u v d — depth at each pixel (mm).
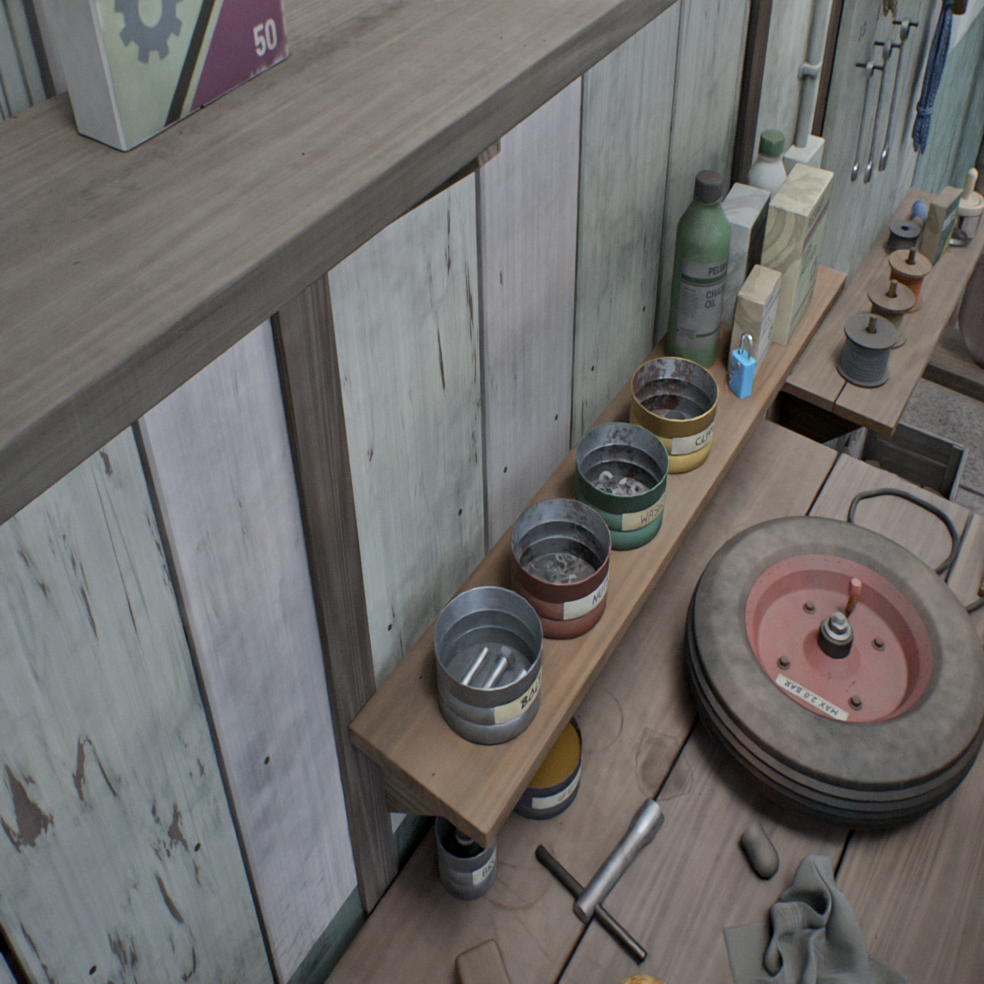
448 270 831
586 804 1112
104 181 411
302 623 799
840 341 1992
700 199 1123
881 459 2787
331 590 798
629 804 1111
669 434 1067
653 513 1004
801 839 1076
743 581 1171
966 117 2981
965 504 2723
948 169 2977
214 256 367
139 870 715
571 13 529
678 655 1251
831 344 1986
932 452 2687
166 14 425
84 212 393
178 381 349
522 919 1024
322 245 392
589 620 938
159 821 718
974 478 2793
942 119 2639
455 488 950
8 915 619
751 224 1210
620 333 1186
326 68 487
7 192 406
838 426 1953
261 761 807
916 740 1014
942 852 1062
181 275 358
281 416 703
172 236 378
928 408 3010
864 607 1192
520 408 1018
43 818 621
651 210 1158
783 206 1172
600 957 996
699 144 1225
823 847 1069
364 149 424
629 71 1007
